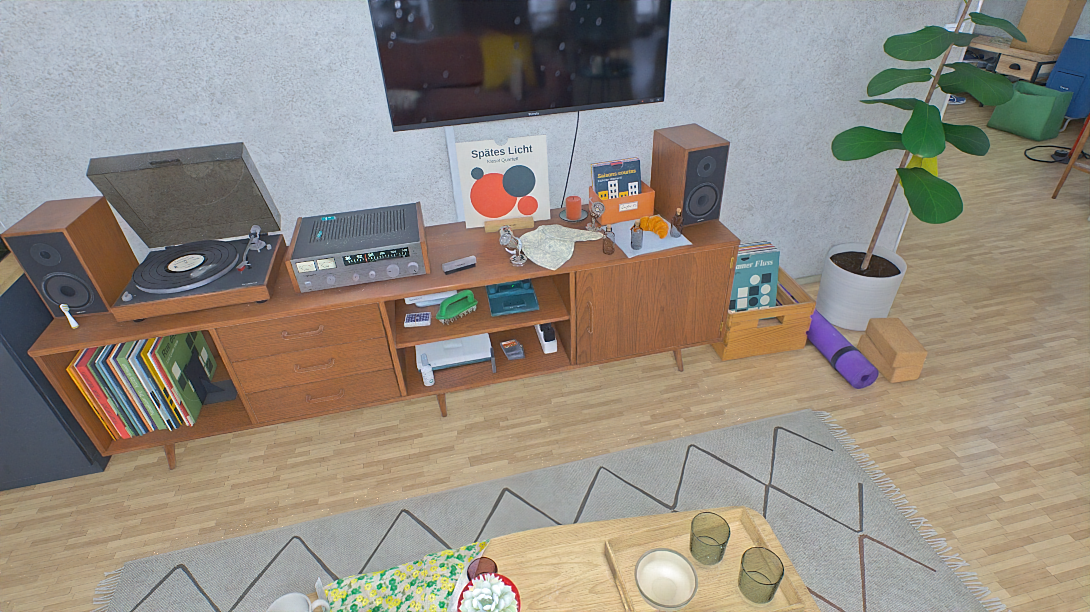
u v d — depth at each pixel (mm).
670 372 2362
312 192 2071
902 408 2145
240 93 1848
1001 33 5057
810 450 1994
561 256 1935
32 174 1841
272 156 1974
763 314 2285
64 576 1733
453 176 2125
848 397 2203
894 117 2447
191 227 2044
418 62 1836
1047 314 2570
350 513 1864
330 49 1836
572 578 1223
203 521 1871
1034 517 1755
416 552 1741
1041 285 2755
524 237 1981
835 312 2538
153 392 1876
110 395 1830
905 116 2457
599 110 2143
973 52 5110
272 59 1816
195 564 1739
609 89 2021
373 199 2136
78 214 1677
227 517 1880
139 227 2004
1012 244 3077
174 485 1996
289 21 1770
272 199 2053
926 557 1658
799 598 1118
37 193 1874
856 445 2009
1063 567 1624
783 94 2274
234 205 2035
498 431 2137
